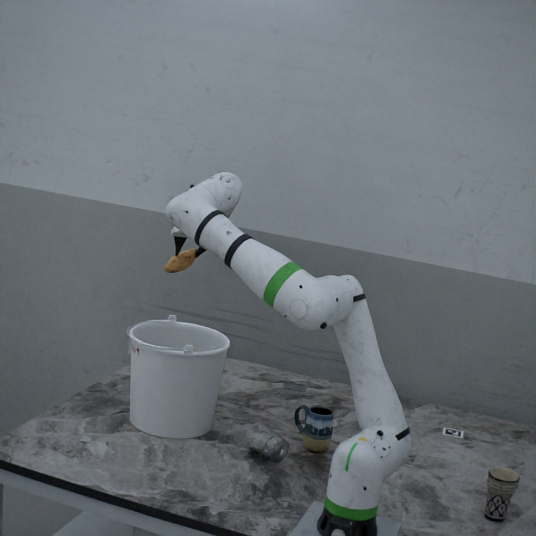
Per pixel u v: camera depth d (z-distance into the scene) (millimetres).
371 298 3503
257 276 2335
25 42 3815
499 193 3281
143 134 3703
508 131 3234
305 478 2663
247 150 3569
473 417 3331
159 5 3590
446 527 2458
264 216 3590
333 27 3379
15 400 4129
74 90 3774
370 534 2298
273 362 3678
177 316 3785
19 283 4016
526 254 3284
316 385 3469
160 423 2804
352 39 3364
